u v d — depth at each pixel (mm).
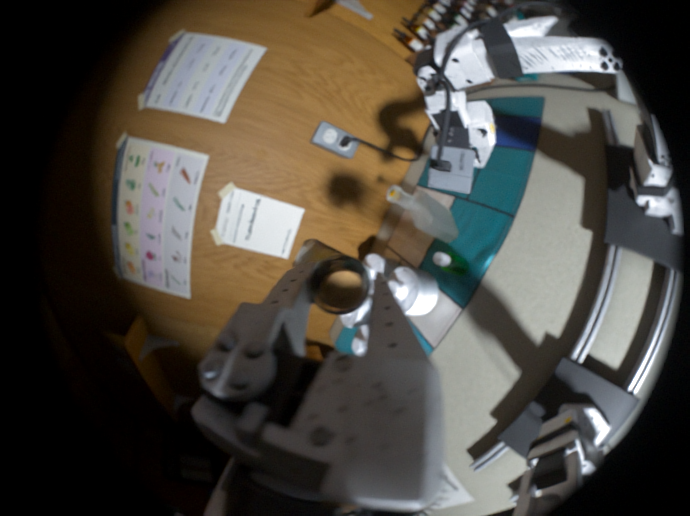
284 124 355
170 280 375
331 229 522
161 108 198
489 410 187
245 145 342
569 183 162
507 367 197
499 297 248
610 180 88
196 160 303
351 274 74
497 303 248
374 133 445
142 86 134
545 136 192
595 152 111
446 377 279
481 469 130
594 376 69
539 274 198
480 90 318
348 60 323
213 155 318
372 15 254
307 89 333
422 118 469
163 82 165
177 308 413
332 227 521
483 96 312
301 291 88
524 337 193
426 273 356
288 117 351
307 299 98
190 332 461
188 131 264
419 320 374
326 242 534
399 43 326
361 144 447
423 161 474
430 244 400
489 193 297
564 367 112
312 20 229
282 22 209
